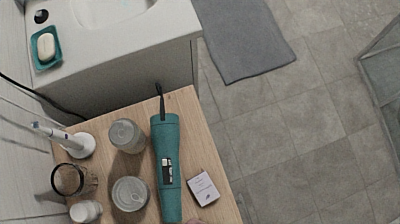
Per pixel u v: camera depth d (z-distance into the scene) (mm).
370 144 1545
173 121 704
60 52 749
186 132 760
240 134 1567
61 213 677
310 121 1579
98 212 676
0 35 620
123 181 692
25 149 612
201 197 707
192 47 856
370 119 1577
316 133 1564
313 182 1505
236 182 1511
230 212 714
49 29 765
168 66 924
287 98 1610
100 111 1085
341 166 1521
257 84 1628
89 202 659
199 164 741
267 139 1559
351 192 1487
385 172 1506
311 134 1563
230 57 1655
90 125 766
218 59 1648
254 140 1559
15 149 567
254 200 1489
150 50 780
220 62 1643
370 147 1541
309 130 1568
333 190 1492
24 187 551
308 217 1463
